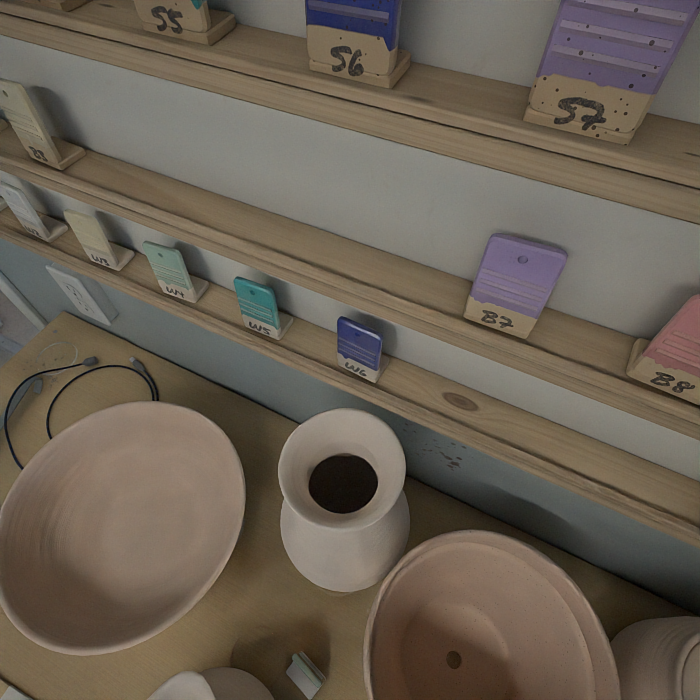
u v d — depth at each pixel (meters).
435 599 0.611
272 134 0.314
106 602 0.598
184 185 0.396
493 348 0.297
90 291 0.717
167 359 0.858
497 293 0.280
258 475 0.725
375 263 0.340
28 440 0.764
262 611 0.619
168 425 0.692
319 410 0.696
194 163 0.376
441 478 0.675
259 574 0.645
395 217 0.319
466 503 0.704
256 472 0.728
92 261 0.535
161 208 0.379
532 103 0.191
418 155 0.275
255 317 0.453
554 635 0.501
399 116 0.206
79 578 0.614
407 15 0.220
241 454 0.745
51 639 0.508
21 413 0.792
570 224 0.263
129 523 0.674
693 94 0.193
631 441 0.384
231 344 0.662
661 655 0.455
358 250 0.348
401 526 0.524
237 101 0.307
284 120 0.301
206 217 0.372
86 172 0.408
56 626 0.536
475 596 0.592
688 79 0.190
